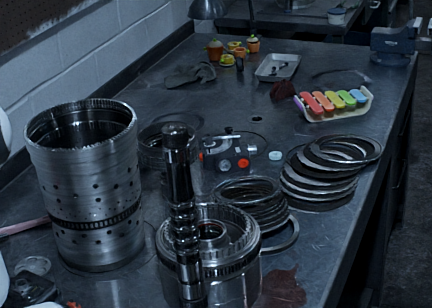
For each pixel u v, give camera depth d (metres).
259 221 1.740
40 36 2.137
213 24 3.468
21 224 1.823
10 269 1.672
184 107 2.476
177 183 1.012
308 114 2.336
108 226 1.578
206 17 2.484
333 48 2.922
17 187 2.040
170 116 2.417
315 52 2.891
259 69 2.670
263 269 1.618
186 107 2.475
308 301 1.502
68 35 2.286
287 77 2.571
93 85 2.479
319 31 3.247
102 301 1.547
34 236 1.800
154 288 1.580
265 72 2.695
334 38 3.249
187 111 2.444
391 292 2.794
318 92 2.379
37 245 1.762
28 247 1.755
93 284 1.605
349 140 2.155
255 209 1.778
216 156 2.035
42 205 1.939
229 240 1.508
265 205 1.795
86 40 2.396
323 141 2.146
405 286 2.820
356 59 2.791
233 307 1.462
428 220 3.237
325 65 2.751
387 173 2.405
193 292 1.109
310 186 1.908
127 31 2.660
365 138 2.151
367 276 2.657
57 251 1.729
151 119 2.405
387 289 2.814
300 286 1.551
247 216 1.511
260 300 1.518
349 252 1.719
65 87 2.310
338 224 1.760
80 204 1.529
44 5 2.084
